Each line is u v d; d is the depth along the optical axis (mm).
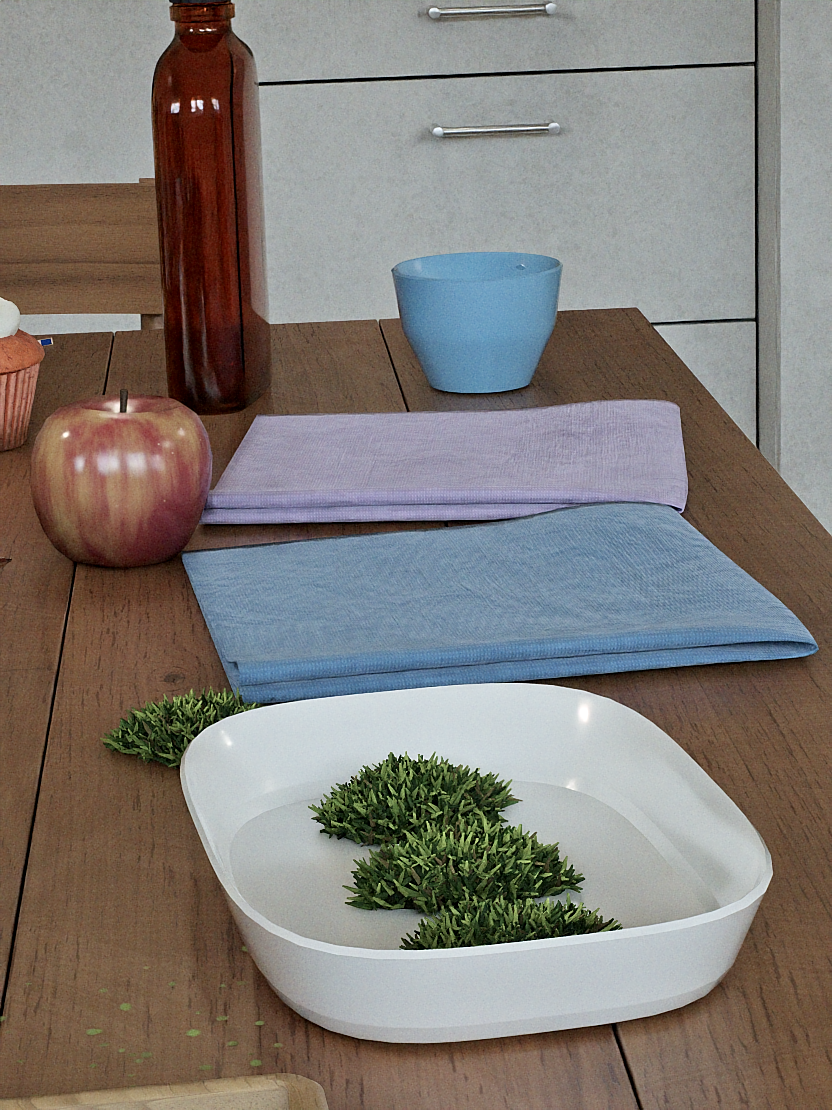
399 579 1070
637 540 1097
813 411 3173
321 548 1113
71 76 3128
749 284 3243
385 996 666
